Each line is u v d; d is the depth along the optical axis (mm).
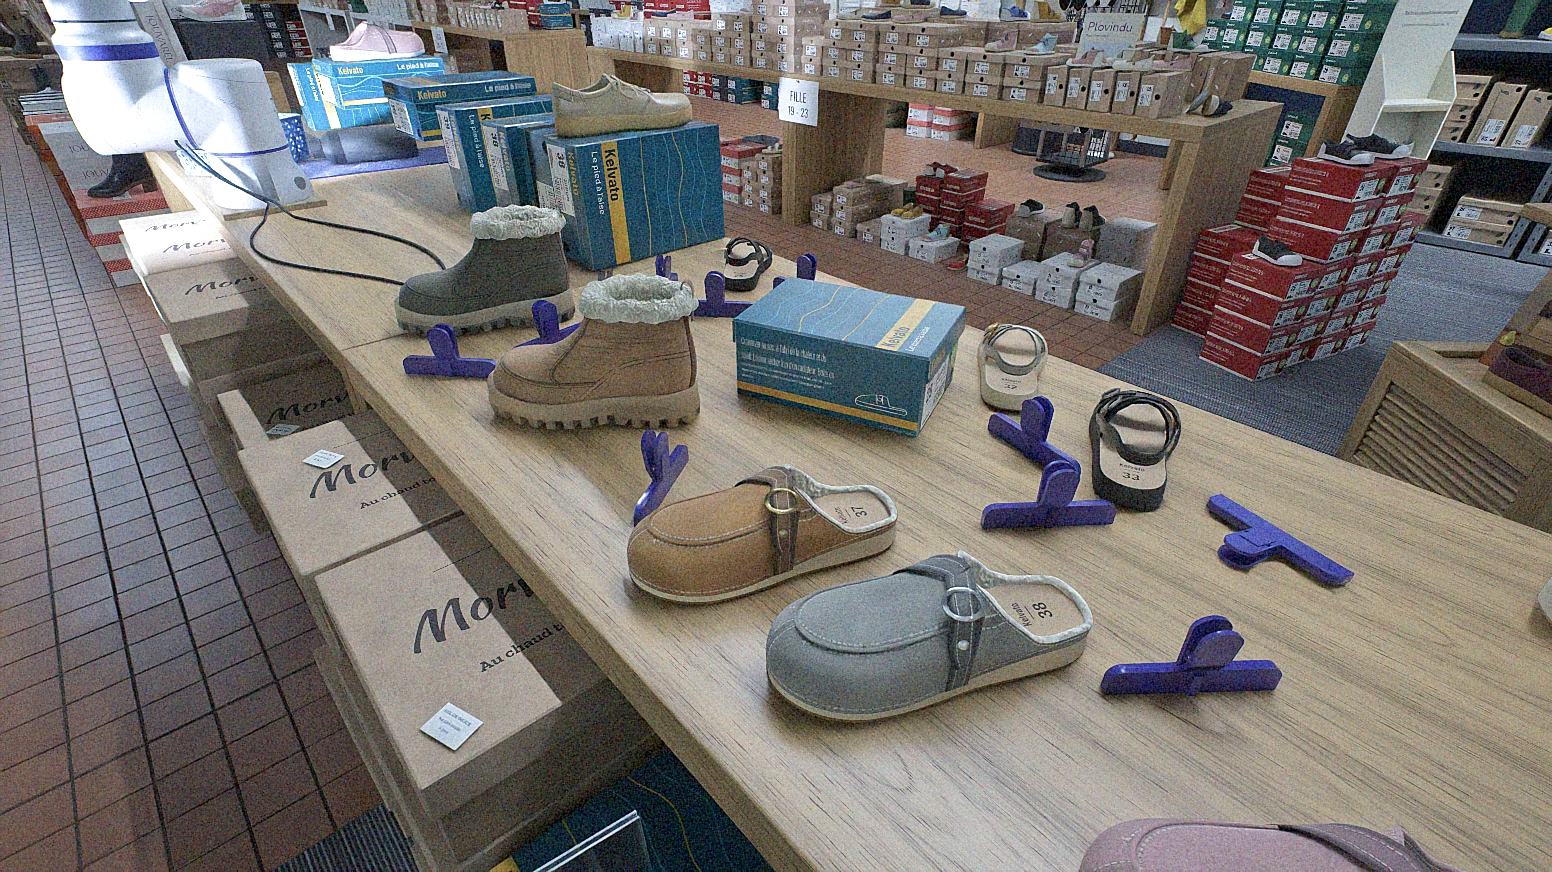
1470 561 706
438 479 897
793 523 644
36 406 2555
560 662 689
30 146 6132
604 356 860
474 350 1094
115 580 1835
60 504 2095
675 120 1399
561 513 767
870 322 918
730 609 652
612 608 653
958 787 511
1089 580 683
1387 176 2474
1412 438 1949
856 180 4127
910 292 3462
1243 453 861
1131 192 4974
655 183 1394
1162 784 513
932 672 542
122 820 1323
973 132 6800
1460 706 569
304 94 2476
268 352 1472
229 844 1286
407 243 1517
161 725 1486
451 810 613
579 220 1343
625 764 752
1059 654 583
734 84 8185
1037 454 842
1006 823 490
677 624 637
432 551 820
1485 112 3693
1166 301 3052
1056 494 717
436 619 735
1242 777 518
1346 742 542
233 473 1582
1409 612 650
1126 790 510
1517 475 1670
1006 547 722
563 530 744
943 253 3814
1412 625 638
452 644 708
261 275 1442
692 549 638
